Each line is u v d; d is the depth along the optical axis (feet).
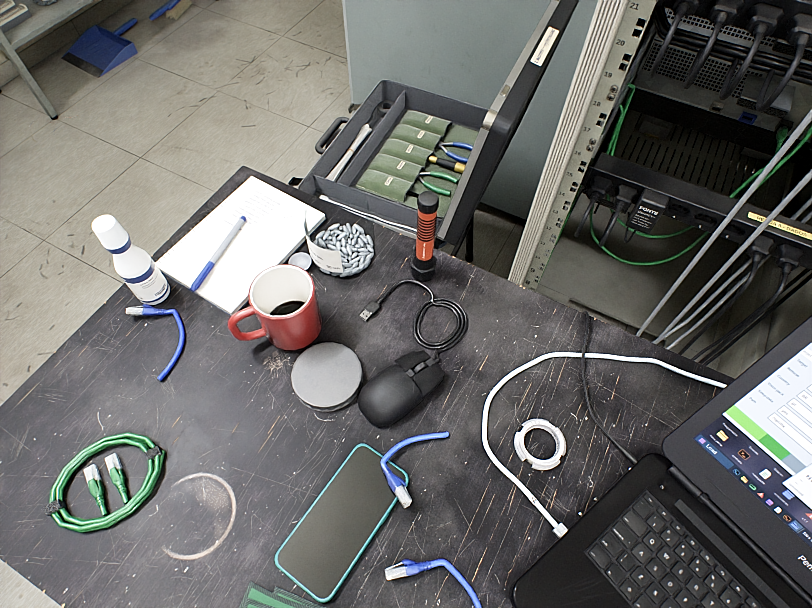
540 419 2.061
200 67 7.271
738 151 4.572
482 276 2.458
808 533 1.672
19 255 5.531
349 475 1.941
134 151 6.377
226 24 7.830
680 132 4.694
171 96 6.934
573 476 1.976
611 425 2.082
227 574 1.790
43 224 5.757
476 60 4.435
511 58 4.264
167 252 2.458
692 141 4.633
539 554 1.833
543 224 2.976
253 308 2.000
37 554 1.816
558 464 1.999
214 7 8.070
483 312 2.354
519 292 2.413
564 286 4.968
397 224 3.805
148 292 2.269
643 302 4.882
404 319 2.330
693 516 1.838
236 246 2.490
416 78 4.888
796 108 2.672
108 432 2.046
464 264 2.494
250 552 1.827
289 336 2.102
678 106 3.818
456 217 3.187
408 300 2.383
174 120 6.684
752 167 4.469
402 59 4.801
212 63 7.322
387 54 4.841
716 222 2.763
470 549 1.839
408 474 1.973
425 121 4.315
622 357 2.221
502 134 2.556
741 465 1.769
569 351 2.254
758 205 4.239
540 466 1.963
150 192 6.024
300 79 7.153
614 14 1.948
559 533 1.840
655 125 4.562
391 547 1.840
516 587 1.716
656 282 5.004
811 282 3.547
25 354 4.923
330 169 4.079
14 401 2.109
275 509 1.903
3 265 5.460
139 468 1.975
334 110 6.819
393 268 2.477
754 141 3.743
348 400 2.103
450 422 2.082
